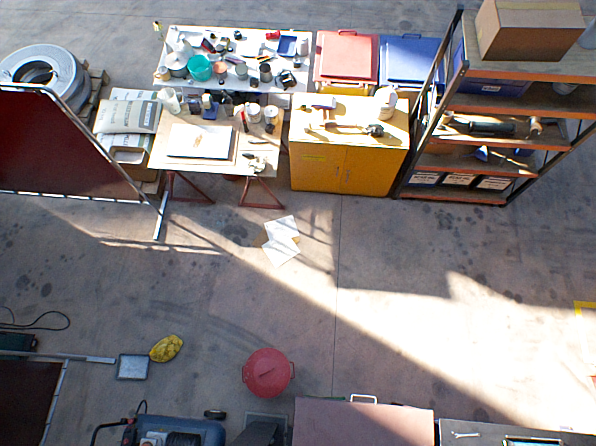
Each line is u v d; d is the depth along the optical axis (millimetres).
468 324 3269
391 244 3546
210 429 2682
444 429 2190
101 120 3720
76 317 3351
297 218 3659
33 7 4778
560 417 2996
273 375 2753
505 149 3141
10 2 4818
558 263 3451
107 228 3657
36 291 3443
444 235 3569
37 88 2038
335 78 3149
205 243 3583
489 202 3571
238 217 3674
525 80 2250
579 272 3417
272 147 3168
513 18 1950
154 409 3070
